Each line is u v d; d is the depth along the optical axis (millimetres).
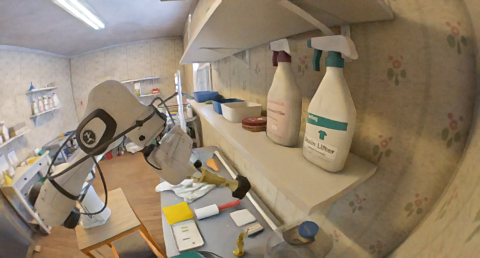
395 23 137
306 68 395
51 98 1568
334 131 229
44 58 1203
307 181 237
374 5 120
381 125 239
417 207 155
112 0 880
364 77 250
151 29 2144
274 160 309
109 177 2074
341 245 337
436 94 118
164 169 271
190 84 2611
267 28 349
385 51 186
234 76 861
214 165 1059
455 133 92
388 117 221
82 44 1728
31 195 196
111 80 264
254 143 392
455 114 88
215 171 1056
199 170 368
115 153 2919
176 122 1981
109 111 259
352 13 175
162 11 1530
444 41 65
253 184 897
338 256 340
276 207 690
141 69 2876
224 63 963
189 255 268
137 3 1136
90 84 2505
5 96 516
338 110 217
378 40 188
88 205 562
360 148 294
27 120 1024
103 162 2524
